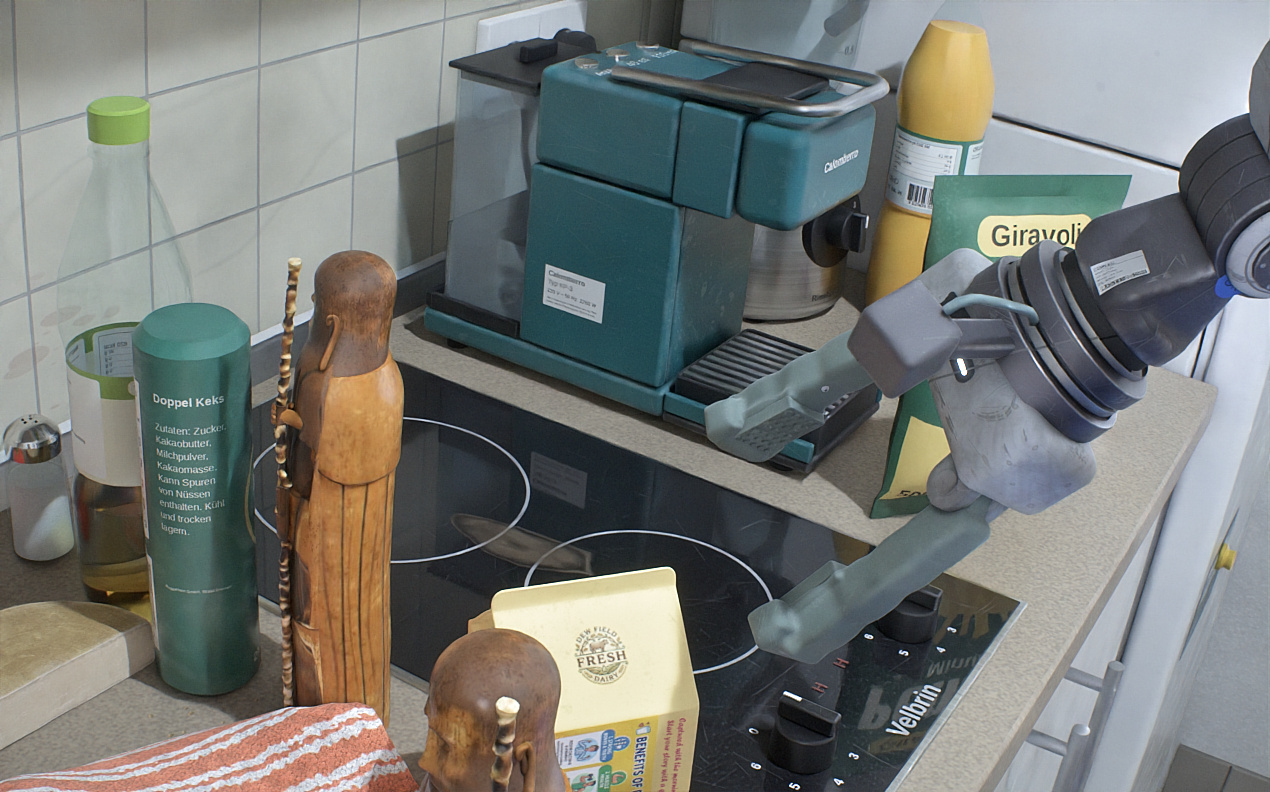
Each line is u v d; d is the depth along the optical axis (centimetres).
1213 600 163.7
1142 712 139.0
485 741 40.9
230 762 68.7
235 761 68.8
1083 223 92.1
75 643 73.2
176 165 93.8
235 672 74.7
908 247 122.9
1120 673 99.5
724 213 97.4
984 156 128.5
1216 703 206.6
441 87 115.7
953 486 50.9
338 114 106.2
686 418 104.8
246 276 103.3
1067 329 47.7
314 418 64.9
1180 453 112.0
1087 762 103.1
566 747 60.9
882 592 52.6
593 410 108.0
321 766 68.7
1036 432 48.2
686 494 97.9
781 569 91.1
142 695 74.7
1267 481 191.7
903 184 121.7
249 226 101.9
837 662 83.2
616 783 63.0
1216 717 207.3
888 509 98.4
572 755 61.3
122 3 85.3
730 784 73.3
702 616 85.9
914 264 123.4
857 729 78.1
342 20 103.1
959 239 89.2
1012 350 48.5
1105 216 48.9
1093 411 49.3
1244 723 205.2
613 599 62.8
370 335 65.1
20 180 83.0
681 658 62.8
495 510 93.7
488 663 40.9
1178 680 152.5
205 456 68.3
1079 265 48.4
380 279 64.4
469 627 65.9
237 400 68.4
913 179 120.9
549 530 92.4
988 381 49.8
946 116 117.5
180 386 66.4
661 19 143.5
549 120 101.9
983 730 79.7
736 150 95.4
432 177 118.6
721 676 81.1
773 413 58.4
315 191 106.8
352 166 109.5
